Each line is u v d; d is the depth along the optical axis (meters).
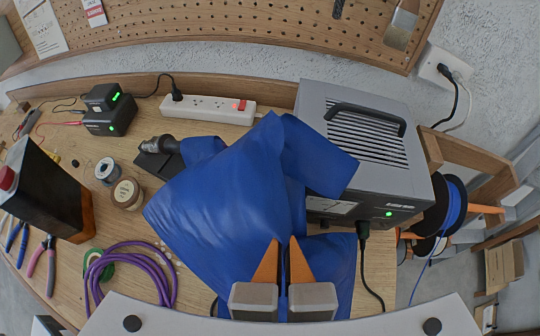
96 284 0.223
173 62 0.410
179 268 0.280
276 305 0.054
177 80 0.431
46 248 0.248
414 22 0.196
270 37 0.317
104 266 0.243
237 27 0.308
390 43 0.239
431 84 0.325
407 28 0.208
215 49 0.374
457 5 0.170
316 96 0.290
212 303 0.253
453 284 0.926
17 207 0.137
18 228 0.248
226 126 0.429
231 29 0.312
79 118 0.443
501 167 0.318
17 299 0.618
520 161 0.297
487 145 0.391
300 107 0.275
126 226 0.307
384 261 0.291
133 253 0.278
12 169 0.134
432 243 0.502
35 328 0.210
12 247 0.228
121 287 0.251
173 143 0.290
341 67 0.362
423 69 0.276
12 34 0.229
